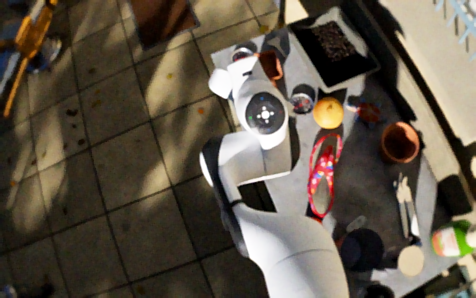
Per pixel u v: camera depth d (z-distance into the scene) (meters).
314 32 1.120
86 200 1.910
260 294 1.704
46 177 1.970
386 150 1.012
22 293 1.484
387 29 1.076
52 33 2.239
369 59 1.038
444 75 0.851
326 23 1.117
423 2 0.919
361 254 0.934
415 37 0.892
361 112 1.037
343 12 1.075
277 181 1.016
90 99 2.100
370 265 0.785
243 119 0.595
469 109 0.816
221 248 1.788
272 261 0.475
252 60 0.713
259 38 1.160
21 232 1.875
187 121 2.004
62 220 1.883
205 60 2.114
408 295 1.632
